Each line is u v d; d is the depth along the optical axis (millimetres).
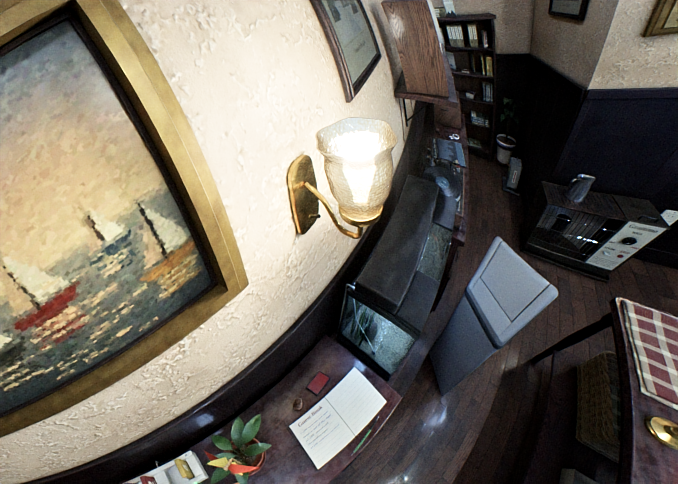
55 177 285
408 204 421
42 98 256
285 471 352
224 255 343
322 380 501
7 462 470
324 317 604
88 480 585
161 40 275
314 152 390
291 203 403
